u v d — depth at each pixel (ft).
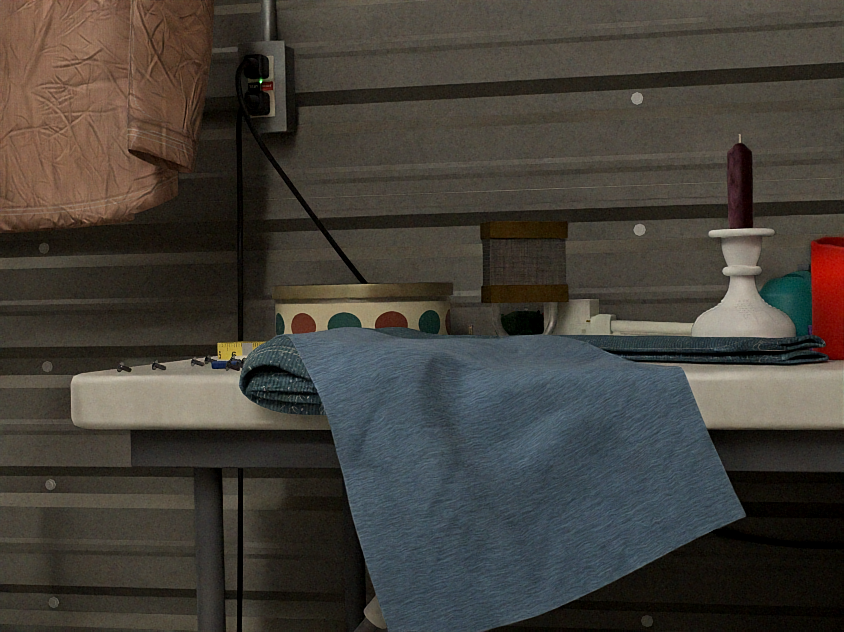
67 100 5.243
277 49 5.925
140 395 4.056
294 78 6.061
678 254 5.714
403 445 3.715
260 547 6.145
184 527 6.229
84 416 4.106
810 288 4.656
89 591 6.379
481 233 5.193
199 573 4.291
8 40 5.266
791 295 4.633
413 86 5.946
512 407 3.787
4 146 5.274
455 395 3.811
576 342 4.334
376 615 4.818
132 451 4.197
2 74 5.272
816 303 4.071
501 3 5.854
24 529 6.402
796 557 5.632
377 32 5.974
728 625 5.765
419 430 3.711
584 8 5.777
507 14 5.849
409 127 5.969
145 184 5.247
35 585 6.402
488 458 3.784
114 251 6.338
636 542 3.725
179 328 6.210
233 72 6.122
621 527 3.736
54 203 5.276
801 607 5.643
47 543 6.371
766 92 5.683
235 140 6.129
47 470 6.399
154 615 6.331
